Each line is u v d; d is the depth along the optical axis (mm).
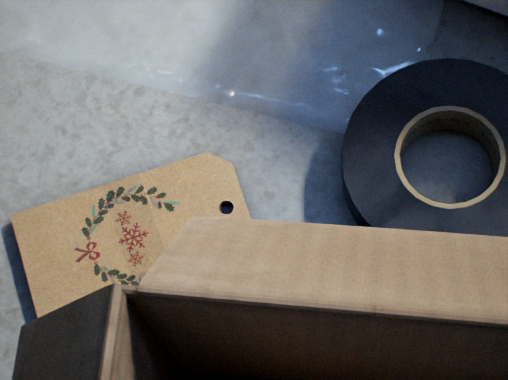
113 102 488
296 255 364
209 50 492
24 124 487
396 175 449
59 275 460
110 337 316
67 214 467
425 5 491
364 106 458
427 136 473
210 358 411
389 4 492
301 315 326
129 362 337
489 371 375
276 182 472
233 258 356
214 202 465
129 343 335
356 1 494
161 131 482
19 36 500
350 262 359
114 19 499
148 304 334
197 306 330
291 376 430
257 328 350
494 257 375
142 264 459
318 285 332
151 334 370
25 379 378
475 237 399
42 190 478
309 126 478
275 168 474
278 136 478
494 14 485
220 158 471
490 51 483
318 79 484
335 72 484
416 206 444
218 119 482
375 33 489
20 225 467
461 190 465
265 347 379
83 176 479
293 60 487
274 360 400
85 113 487
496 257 375
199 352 402
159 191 468
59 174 480
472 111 455
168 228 463
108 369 314
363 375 410
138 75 490
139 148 481
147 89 488
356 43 488
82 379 324
